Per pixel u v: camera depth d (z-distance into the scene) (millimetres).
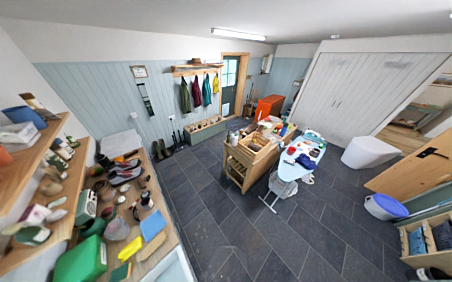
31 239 496
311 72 2879
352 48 2246
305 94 3136
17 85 948
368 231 1555
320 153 1563
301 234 1525
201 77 2597
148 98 2107
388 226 1602
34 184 745
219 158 2619
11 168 528
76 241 818
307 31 1569
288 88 4060
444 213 1256
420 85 1862
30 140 648
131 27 1408
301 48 3406
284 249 1406
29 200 682
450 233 1143
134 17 1009
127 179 1184
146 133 2383
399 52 1932
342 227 1589
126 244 808
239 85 3804
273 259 1338
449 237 1153
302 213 1726
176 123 2734
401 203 1681
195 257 1348
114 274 678
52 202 671
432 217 1323
